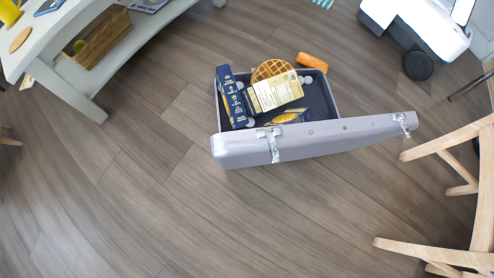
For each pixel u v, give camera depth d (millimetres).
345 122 293
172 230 573
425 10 522
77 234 540
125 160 644
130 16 718
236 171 642
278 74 623
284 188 625
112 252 532
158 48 818
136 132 680
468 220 550
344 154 666
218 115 639
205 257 547
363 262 534
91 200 588
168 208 596
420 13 552
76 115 702
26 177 594
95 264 509
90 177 617
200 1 944
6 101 737
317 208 603
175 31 856
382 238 520
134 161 644
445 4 558
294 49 824
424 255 318
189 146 667
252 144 280
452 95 752
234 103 586
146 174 630
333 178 636
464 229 537
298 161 656
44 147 647
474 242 199
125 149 657
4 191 556
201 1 944
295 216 595
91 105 590
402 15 640
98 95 734
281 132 275
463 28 480
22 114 704
